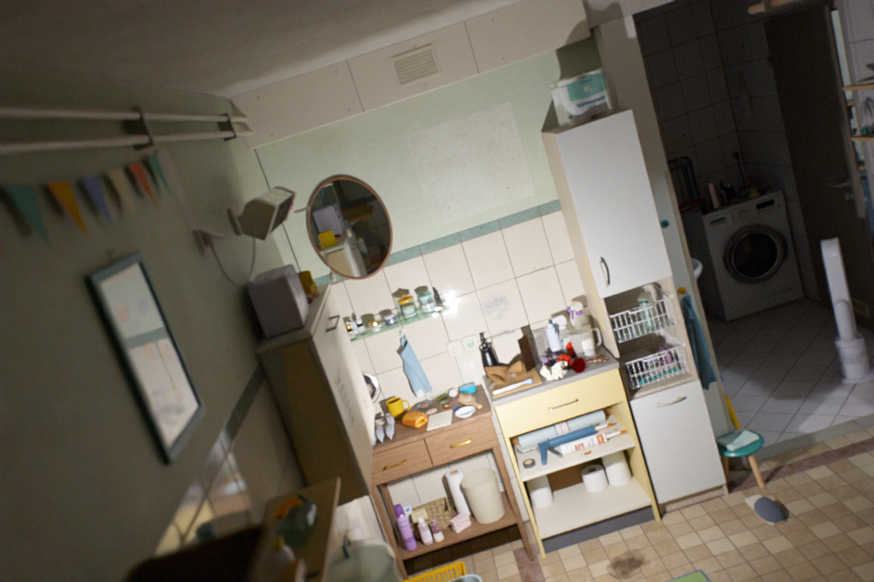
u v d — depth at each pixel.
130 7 1.369
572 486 4.120
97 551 1.235
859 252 4.874
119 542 1.309
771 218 5.771
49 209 1.443
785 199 5.777
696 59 6.069
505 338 3.939
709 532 3.601
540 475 3.710
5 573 1.010
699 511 3.776
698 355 3.841
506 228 3.819
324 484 2.150
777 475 3.863
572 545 3.829
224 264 2.493
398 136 3.694
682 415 3.710
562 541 3.822
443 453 3.626
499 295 3.889
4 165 1.337
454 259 3.836
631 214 3.488
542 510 3.987
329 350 2.736
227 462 1.939
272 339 2.559
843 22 4.431
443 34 3.464
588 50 3.661
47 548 1.110
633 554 3.614
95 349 1.441
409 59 3.479
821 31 4.535
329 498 2.055
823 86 4.697
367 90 3.496
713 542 3.524
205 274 2.257
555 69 3.670
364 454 2.773
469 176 3.752
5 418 1.109
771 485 3.800
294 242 3.773
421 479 4.078
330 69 3.469
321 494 2.095
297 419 2.559
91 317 1.467
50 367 1.270
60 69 1.698
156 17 1.505
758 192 5.814
